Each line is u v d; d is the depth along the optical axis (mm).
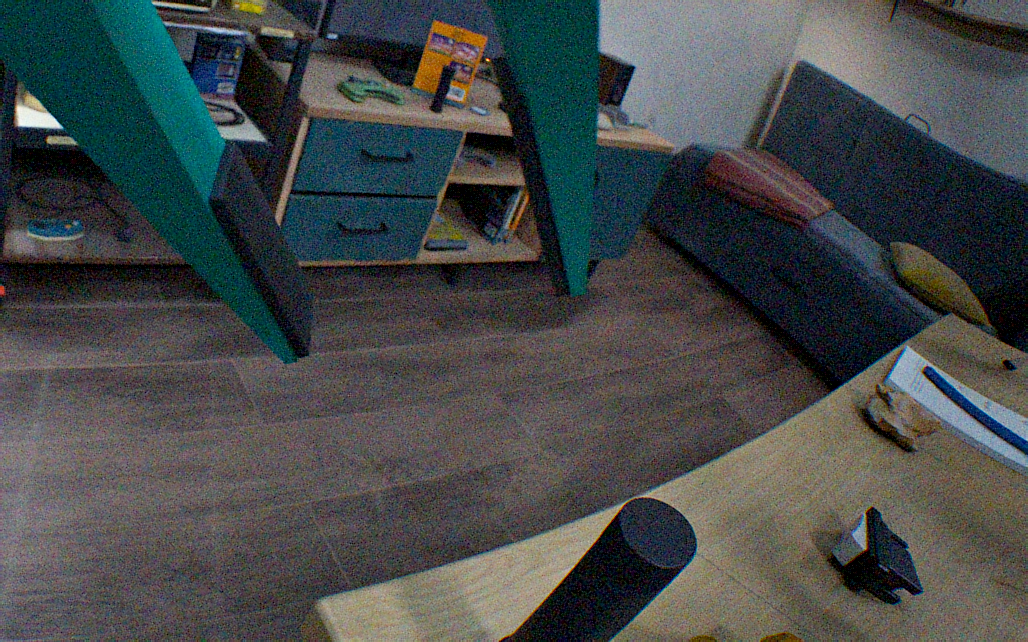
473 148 1889
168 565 1011
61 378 1330
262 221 105
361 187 1630
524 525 1217
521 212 1978
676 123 2662
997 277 1669
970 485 354
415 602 253
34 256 1408
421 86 1738
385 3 1744
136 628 894
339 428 1380
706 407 1668
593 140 80
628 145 1901
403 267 2029
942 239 1859
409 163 1644
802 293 2011
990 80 1825
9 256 1388
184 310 1622
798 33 2743
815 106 2509
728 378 1821
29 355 1364
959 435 409
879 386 422
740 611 248
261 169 1680
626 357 1831
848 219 2317
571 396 1623
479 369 1656
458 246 1907
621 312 2063
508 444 1426
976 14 1761
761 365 1924
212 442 1274
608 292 2168
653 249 2583
